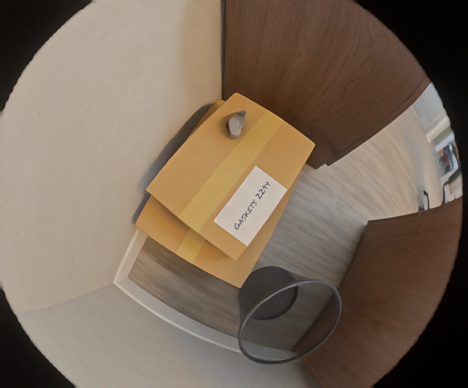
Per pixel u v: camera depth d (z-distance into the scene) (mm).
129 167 335
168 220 415
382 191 639
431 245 128
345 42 129
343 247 599
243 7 158
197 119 506
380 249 421
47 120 91
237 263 401
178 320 498
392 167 665
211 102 516
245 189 335
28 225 105
